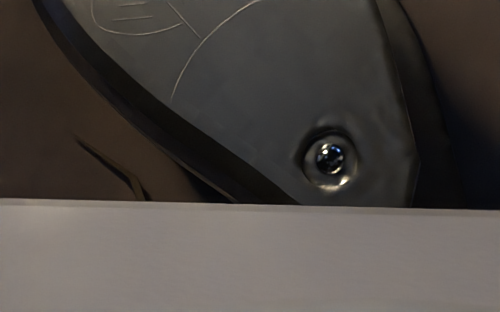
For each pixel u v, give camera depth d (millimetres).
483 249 68
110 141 293
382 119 226
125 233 69
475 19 269
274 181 231
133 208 74
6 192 300
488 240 70
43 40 305
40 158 299
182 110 241
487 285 63
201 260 65
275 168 231
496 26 267
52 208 73
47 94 302
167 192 285
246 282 62
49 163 298
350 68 230
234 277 63
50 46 304
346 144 228
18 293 60
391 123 225
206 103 239
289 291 61
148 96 244
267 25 238
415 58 269
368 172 225
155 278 62
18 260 65
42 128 300
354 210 76
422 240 69
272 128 233
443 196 261
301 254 67
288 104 233
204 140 238
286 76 234
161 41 245
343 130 228
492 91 264
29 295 60
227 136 236
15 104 304
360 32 231
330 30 233
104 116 295
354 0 232
